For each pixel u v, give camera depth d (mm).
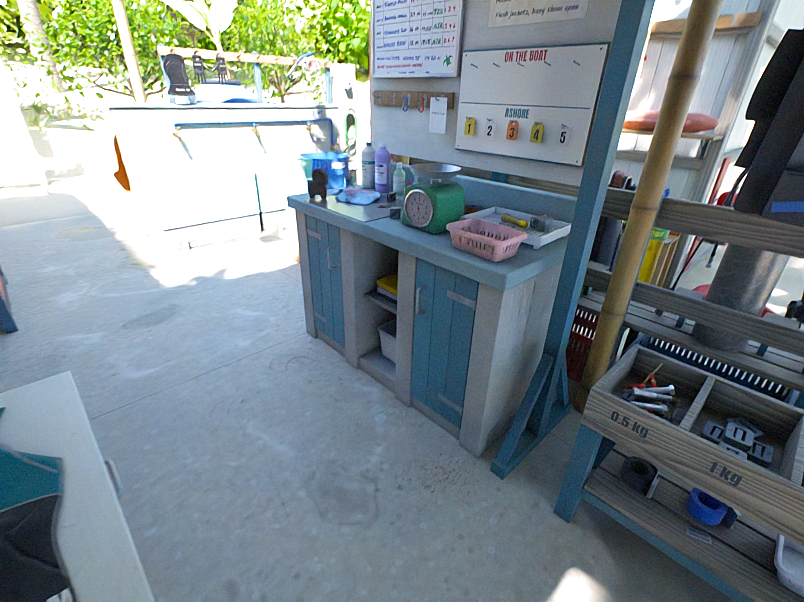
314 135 4847
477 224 1504
